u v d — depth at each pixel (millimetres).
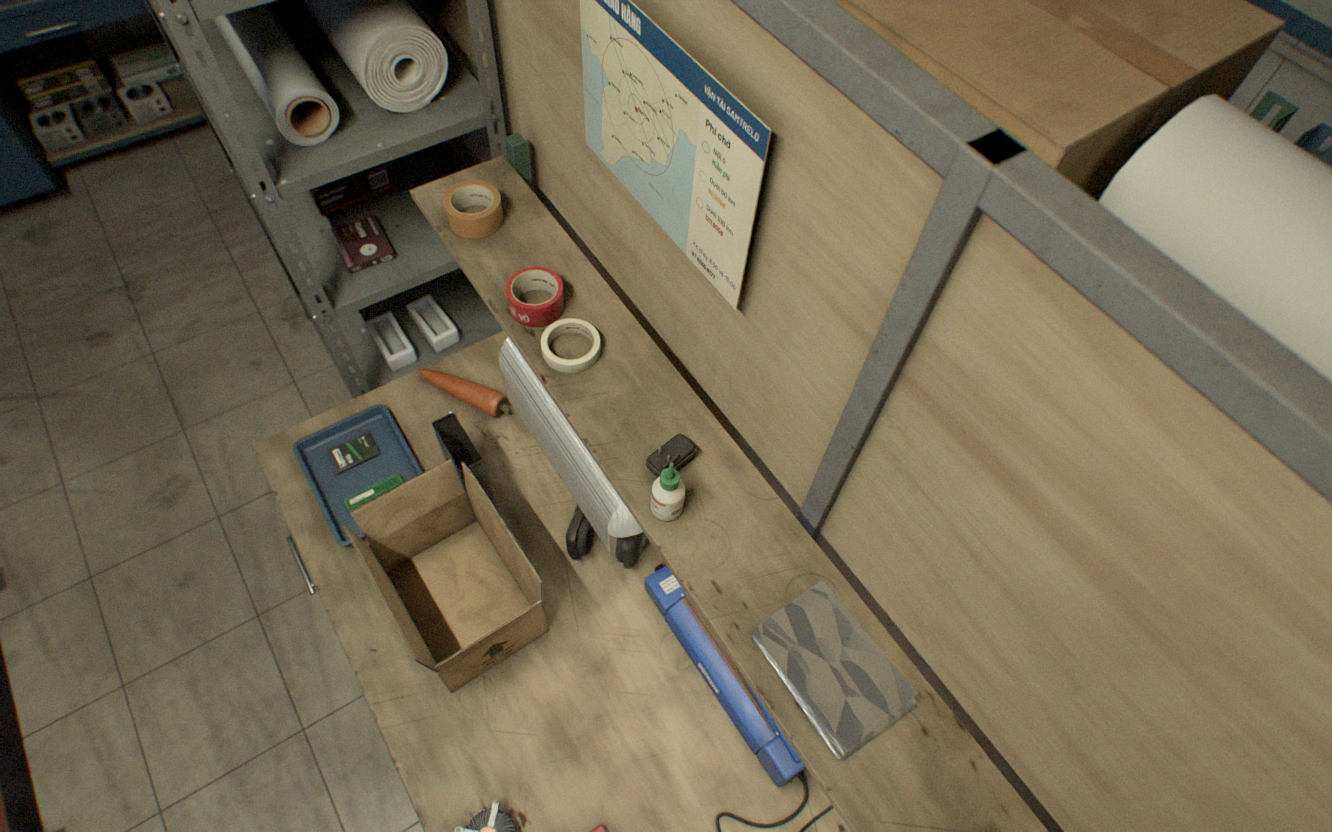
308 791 2202
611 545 1703
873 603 1219
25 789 2182
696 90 954
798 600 1098
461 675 1487
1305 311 687
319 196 1832
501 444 1827
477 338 2151
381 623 1597
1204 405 600
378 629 1591
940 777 991
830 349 1001
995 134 672
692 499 1185
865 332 922
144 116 3382
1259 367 548
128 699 2315
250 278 3181
